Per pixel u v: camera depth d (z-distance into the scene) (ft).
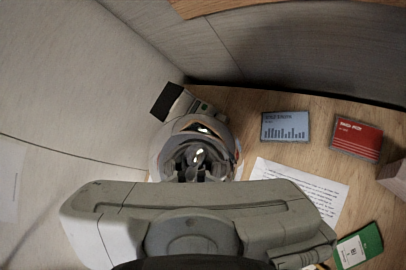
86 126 1.217
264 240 0.272
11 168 0.731
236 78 1.644
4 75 0.625
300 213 0.320
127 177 1.629
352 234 0.688
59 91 0.988
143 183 0.464
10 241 0.658
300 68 1.099
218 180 0.552
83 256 0.256
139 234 0.263
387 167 0.646
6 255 0.594
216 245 0.297
